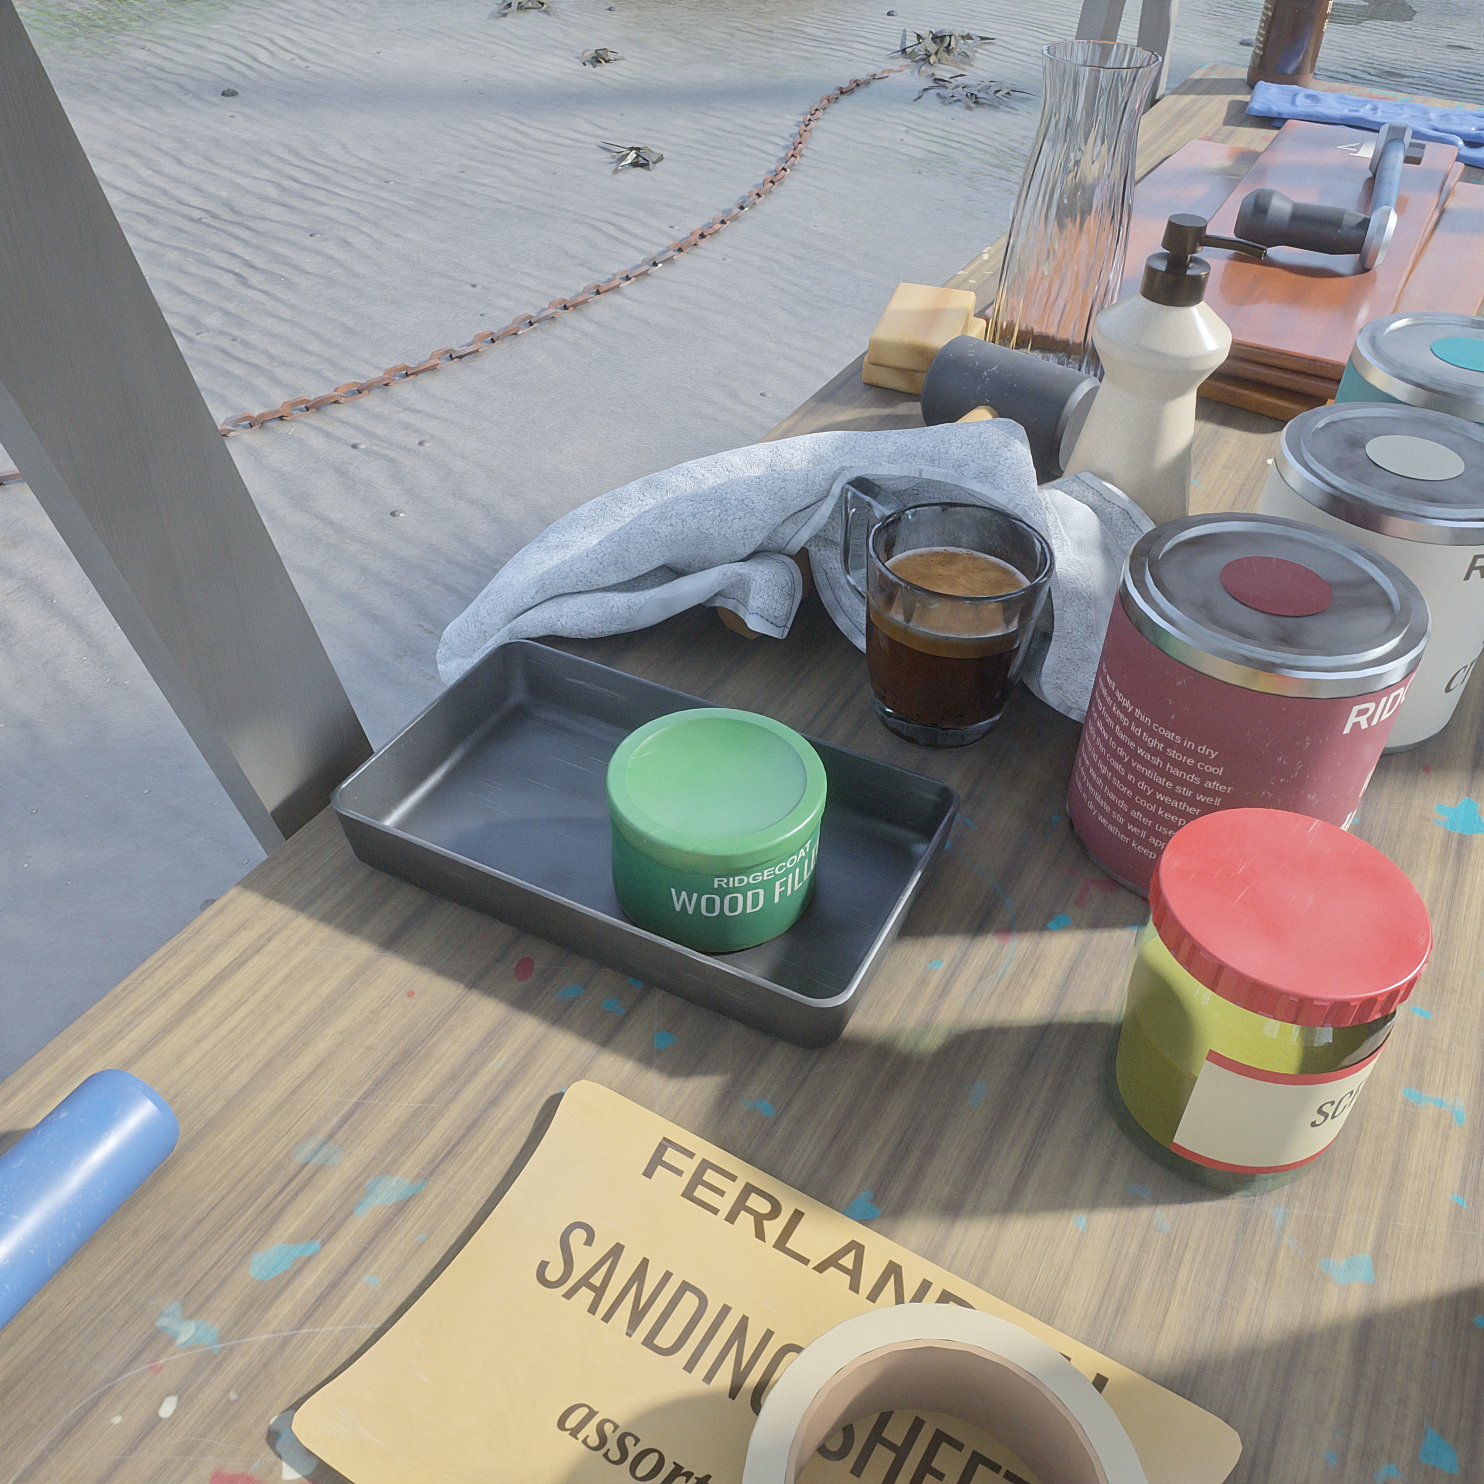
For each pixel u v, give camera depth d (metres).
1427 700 0.608
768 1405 0.344
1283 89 1.441
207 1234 0.429
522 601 0.678
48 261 0.411
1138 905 0.550
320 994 0.503
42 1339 0.402
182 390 0.471
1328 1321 0.418
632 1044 0.490
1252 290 0.942
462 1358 0.392
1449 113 1.385
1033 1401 0.356
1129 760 0.526
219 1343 0.402
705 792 0.508
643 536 0.652
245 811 0.601
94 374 0.438
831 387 0.904
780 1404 0.345
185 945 0.519
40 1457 0.377
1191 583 0.509
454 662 0.713
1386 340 0.686
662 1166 0.444
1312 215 0.968
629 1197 0.433
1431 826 0.591
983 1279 0.425
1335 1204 0.449
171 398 0.468
